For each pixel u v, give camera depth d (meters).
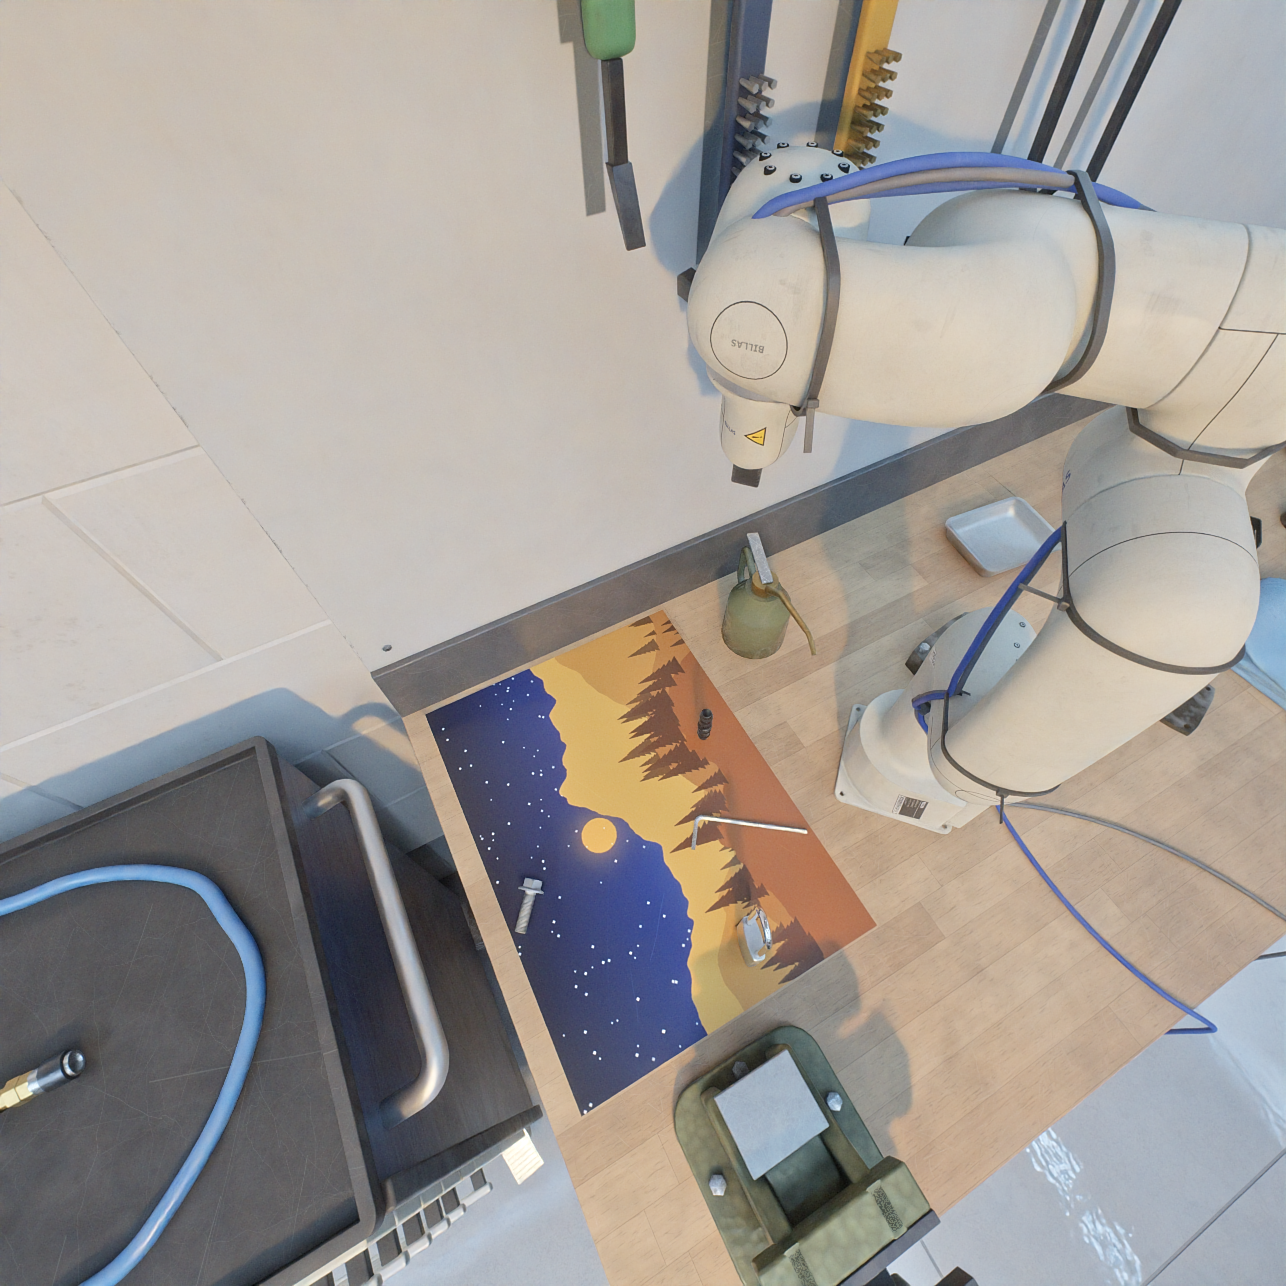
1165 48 0.577
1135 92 0.547
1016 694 0.371
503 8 0.342
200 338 0.389
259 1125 0.512
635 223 0.407
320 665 0.786
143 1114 0.517
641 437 0.629
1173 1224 1.203
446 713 0.782
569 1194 1.230
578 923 0.653
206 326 0.386
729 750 0.754
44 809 0.746
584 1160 0.552
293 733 0.860
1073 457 0.376
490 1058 1.029
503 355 0.493
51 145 0.302
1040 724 0.370
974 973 0.628
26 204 0.313
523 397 0.530
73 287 0.414
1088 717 0.348
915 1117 0.567
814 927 0.650
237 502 0.576
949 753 0.453
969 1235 1.196
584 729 0.770
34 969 0.574
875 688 0.801
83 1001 0.560
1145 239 0.271
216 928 0.592
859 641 0.838
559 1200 1.225
